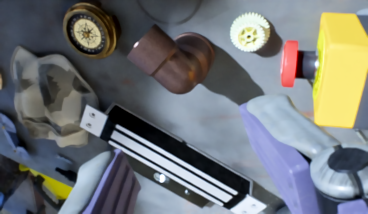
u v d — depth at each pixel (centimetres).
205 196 38.3
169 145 36.1
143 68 24.6
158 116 36.6
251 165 37.2
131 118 36.3
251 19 25.6
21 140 49.0
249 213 38.2
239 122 33.6
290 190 5.1
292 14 24.9
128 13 29.3
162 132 37.1
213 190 37.1
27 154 48.5
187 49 26.2
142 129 35.8
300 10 24.5
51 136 40.1
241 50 28.2
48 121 38.3
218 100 32.5
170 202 47.3
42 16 32.4
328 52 18.6
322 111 21.2
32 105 36.5
